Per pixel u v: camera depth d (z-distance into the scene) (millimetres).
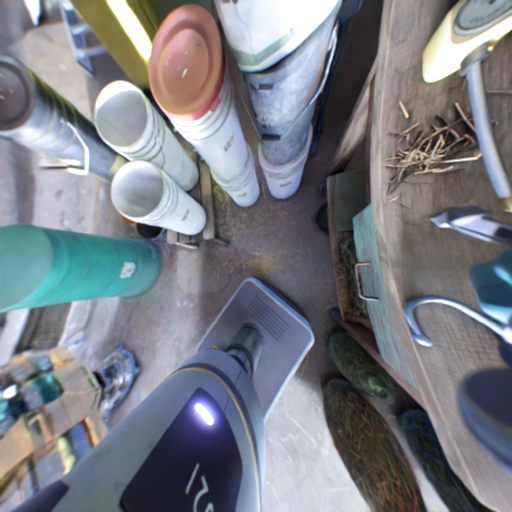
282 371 856
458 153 393
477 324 354
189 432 309
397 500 654
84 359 1585
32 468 1055
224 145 762
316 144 1183
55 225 1914
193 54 641
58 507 257
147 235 1367
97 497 252
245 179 1005
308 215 1193
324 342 1061
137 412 354
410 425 869
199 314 1348
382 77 462
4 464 1012
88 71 1969
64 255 1053
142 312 1512
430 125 414
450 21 398
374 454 709
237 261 1314
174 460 280
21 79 848
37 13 2168
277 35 482
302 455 1048
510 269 194
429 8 452
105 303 1634
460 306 350
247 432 377
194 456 291
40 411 1122
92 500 251
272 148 797
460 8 395
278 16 462
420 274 377
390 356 473
